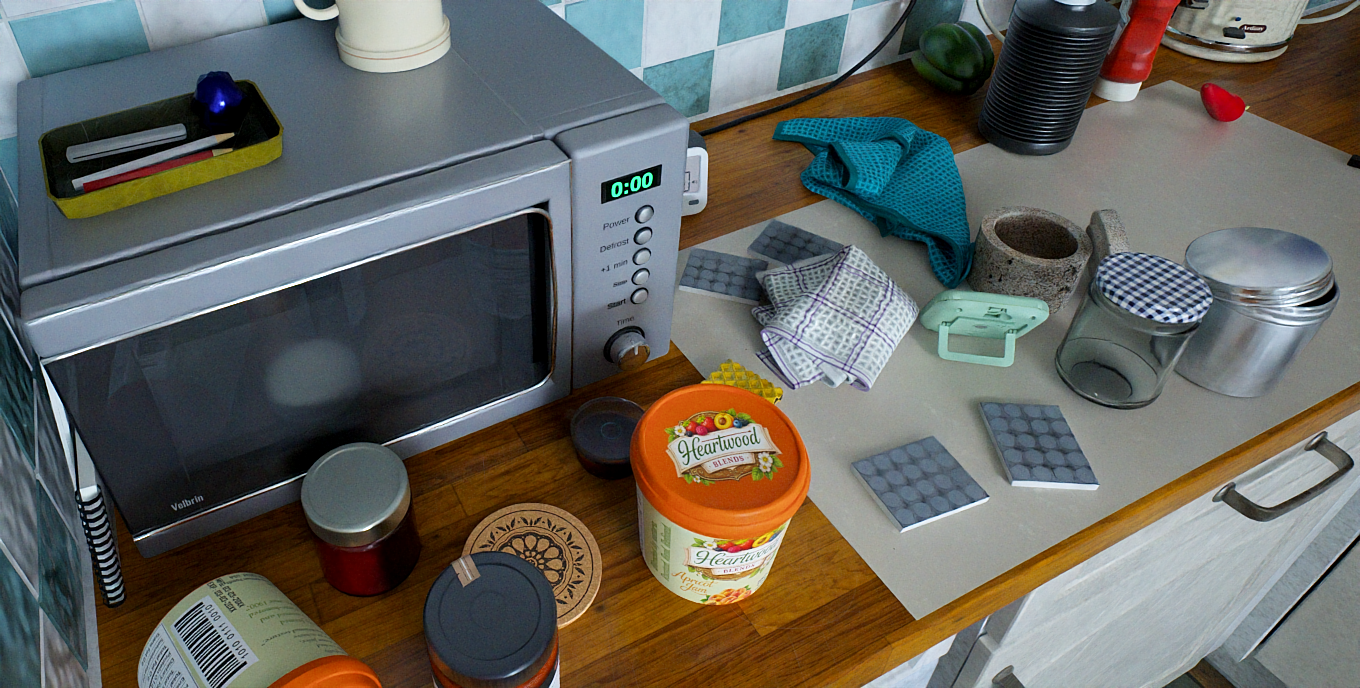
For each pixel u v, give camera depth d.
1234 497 0.786
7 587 0.479
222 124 0.619
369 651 0.586
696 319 0.822
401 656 0.582
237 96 0.618
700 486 0.547
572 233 0.633
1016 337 0.766
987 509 0.648
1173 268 0.681
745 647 0.577
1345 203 0.913
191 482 0.616
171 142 0.629
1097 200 0.936
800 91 1.151
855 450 0.696
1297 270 0.666
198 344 0.564
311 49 0.743
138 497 0.599
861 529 0.640
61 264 0.525
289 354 0.601
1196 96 1.094
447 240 0.592
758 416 0.589
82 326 0.506
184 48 0.757
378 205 0.560
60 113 0.675
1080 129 1.047
